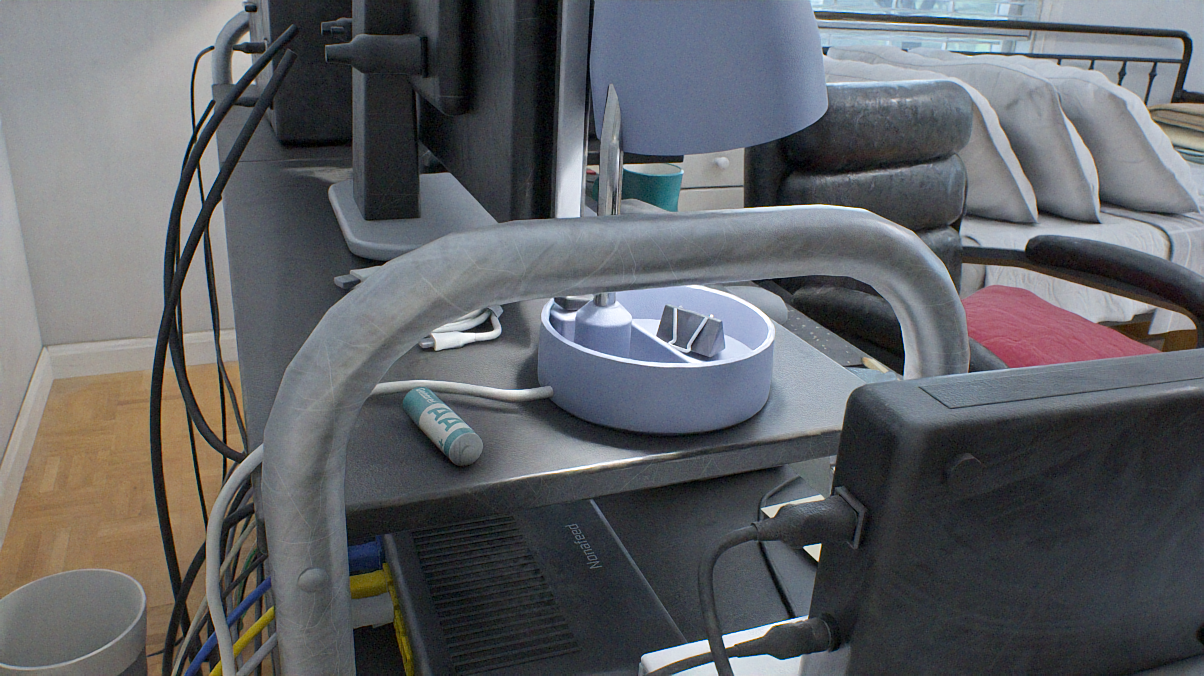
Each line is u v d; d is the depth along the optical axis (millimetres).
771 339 419
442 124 594
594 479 375
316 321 498
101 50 2157
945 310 376
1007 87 2120
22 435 1983
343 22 660
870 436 267
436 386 416
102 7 2125
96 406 2256
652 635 455
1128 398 279
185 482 1967
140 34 2176
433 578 486
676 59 357
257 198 726
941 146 1462
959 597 282
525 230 301
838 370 476
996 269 2015
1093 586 303
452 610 464
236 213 683
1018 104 2113
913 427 255
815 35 378
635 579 496
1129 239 2178
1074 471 277
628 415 395
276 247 613
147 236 2351
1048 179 2194
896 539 265
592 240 306
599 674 430
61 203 2246
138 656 1226
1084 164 2148
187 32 2213
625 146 386
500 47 449
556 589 485
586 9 413
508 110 446
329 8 871
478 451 368
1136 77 3467
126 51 2178
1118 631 318
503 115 455
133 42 2177
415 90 587
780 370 472
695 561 575
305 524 301
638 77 367
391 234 607
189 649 549
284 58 515
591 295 449
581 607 472
